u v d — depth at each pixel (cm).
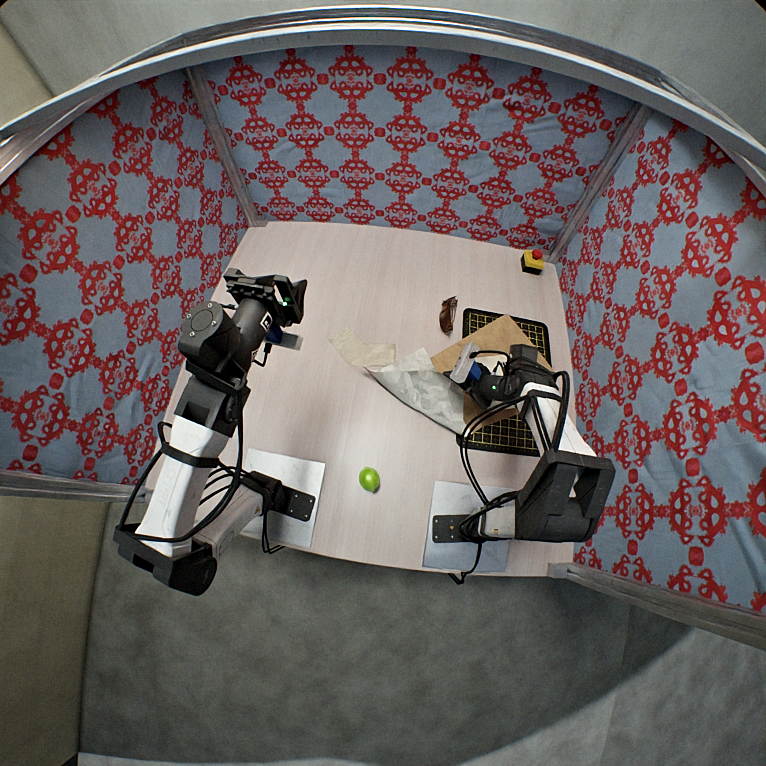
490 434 76.3
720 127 14.5
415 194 87.7
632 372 55.8
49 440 40.6
